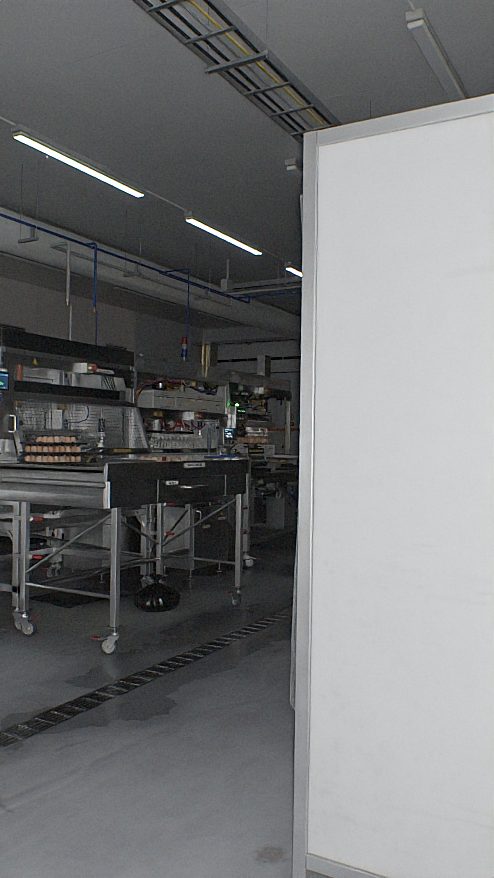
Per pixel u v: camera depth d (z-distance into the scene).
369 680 1.793
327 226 1.865
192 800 2.455
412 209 1.754
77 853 2.119
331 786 1.839
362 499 1.808
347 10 3.837
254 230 7.946
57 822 2.292
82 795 2.474
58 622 4.834
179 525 6.421
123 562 5.515
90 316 12.027
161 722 3.142
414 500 1.743
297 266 9.383
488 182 1.665
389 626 1.769
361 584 1.807
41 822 2.289
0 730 3.017
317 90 4.738
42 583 4.620
